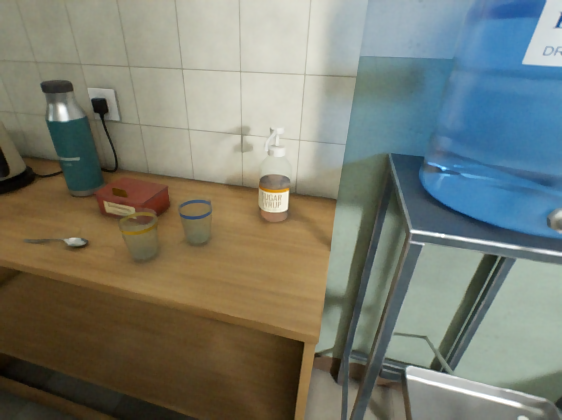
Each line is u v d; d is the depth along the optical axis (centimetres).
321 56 63.2
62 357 82.5
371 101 65.3
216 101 74.0
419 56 59.2
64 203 73.6
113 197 65.0
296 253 58.0
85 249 58.0
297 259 56.5
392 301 46.8
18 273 110.9
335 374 111.2
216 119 76.3
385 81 62.8
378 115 66.2
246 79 69.6
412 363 99.0
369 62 61.9
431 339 92.1
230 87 71.4
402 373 51.8
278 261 55.9
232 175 82.8
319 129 70.4
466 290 80.8
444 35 56.6
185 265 54.4
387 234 79.3
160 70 74.1
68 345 85.7
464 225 41.3
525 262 72.9
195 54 70.0
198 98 74.9
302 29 61.8
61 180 85.2
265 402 73.2
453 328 87.9
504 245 37.7
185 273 52.6
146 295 48.5
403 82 62.0
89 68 79.1
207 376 78.5
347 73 63.3
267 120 72.8
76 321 92.9
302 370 50.0
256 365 81.4
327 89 65.9
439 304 85.3
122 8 69.5
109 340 87.3
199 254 57.3
